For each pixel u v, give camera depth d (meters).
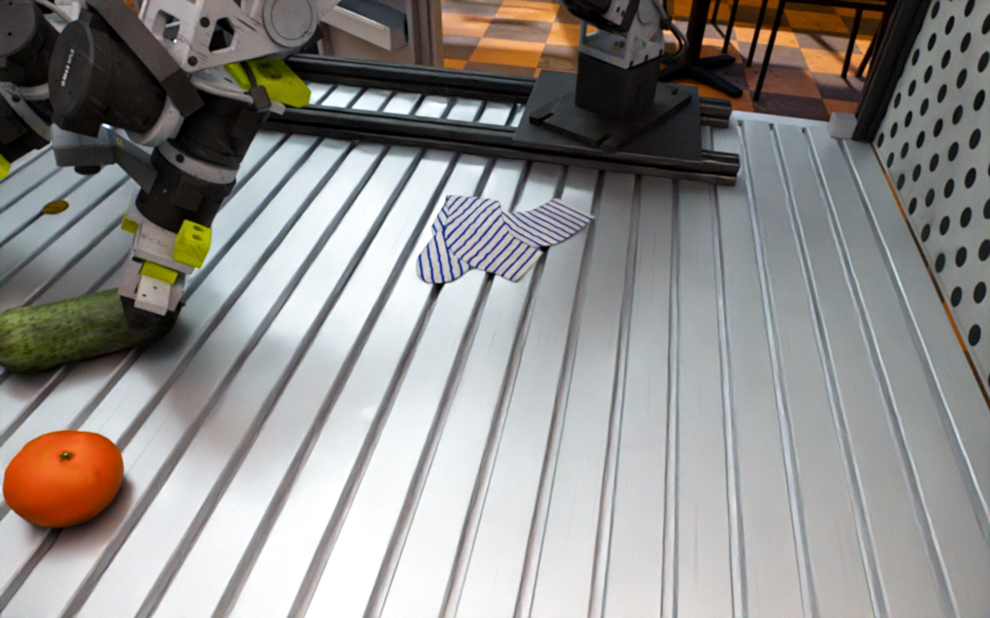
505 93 0.960
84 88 0.402
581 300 0.662
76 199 0.744
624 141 0.794
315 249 0.695
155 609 0.422
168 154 0.488
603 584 0.446
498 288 0.653
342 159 0.842
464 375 0.566
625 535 0.460
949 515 0.479
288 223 0.725
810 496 0.488
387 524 0.460
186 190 0.489
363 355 0.579
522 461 0.503
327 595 0.421
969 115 0.667
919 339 0.623
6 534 0.442
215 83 0.453
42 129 0.573
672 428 0.547
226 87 0.460
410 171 0.827
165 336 0.588
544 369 0.574
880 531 0.468
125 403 0.530
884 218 0.774
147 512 0.459
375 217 0.736
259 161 0.820
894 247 0.731
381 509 0.468
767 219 0.762
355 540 0.450
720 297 0.674
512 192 0.784
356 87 0.988
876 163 0.874
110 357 0.566
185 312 0.612
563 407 0.559
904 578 0.442
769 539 0.461
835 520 0.473
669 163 0.808
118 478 0.452
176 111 0.442
